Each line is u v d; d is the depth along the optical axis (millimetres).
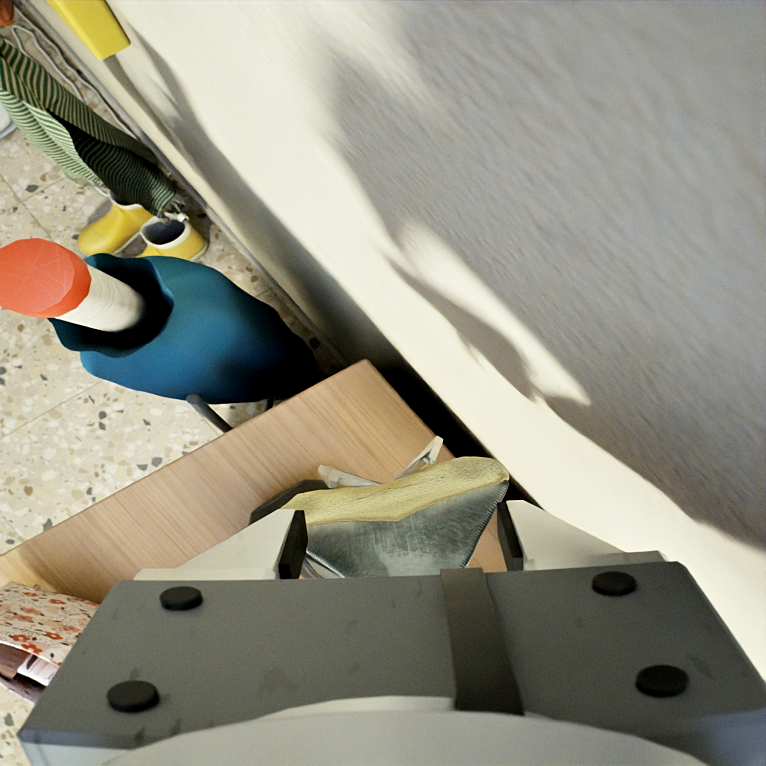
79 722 91
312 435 428
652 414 128
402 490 196
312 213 295
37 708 94
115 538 422
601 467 196
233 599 124
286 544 168
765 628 168
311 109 166
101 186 728
